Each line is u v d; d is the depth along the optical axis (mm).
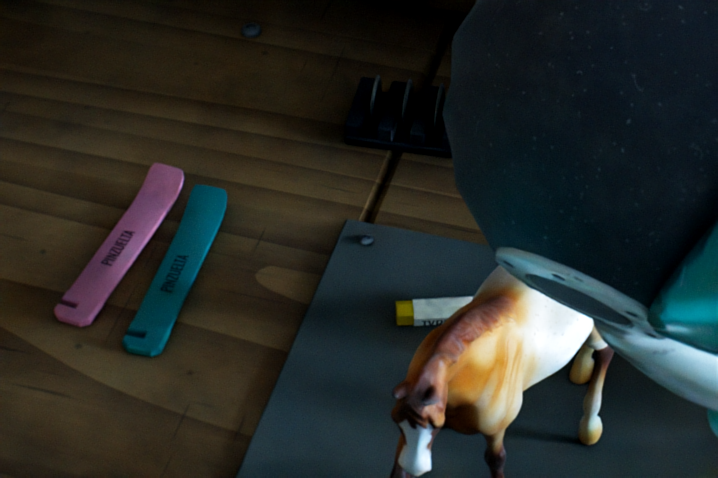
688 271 297
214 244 1065
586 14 301
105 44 1194
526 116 303
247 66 1185
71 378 984
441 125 1143
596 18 301
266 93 1167
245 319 1023
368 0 1243
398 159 1130
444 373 796
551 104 300
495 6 314
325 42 1207
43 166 1106
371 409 976
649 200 298
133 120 1141
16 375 982
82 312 1013
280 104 1159
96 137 1127
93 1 1227
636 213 299
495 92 308
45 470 936
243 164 1117
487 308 841
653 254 302
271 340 1013
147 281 1040
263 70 1183
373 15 1231
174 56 1189
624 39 298
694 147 296
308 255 1063
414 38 1215
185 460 947
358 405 978
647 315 312
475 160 314
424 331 1020
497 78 308
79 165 1108
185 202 1090
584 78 299
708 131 296
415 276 1051
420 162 1127
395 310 1030
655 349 336
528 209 307
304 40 1208
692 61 296
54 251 1053
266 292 1039
